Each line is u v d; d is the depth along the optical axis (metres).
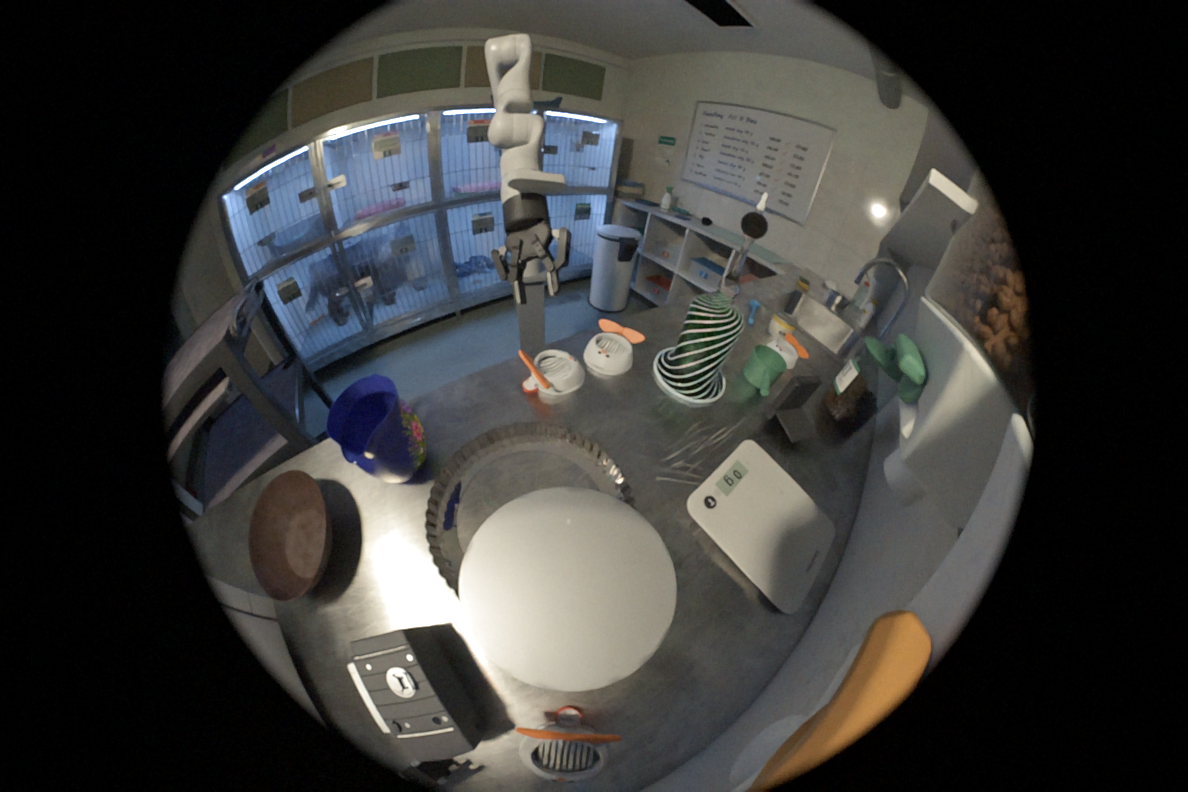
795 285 1.028
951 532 0.084
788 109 0.916
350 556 0.194
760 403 0.452
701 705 0.138
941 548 0.087
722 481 0.318
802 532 0.267
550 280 0.375
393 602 0.177
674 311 0.634
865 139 0.650
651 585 0.218
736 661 0.172
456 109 0.899
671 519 0.297
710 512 0.288
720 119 1.326
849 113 0.613
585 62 1.313
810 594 0.219
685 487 0.328
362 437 0.257
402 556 0.217
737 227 1.767
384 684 0.084
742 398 0.455
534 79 1.286
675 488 0.326
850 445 0.401
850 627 0.129
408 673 0.101
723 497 0.303
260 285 0.404
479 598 0.189
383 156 0.838
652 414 0.407
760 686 0.143
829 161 0.943
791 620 0.199
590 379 0.442
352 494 0.246
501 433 0.335
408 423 0.246
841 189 0.989
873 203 0.858
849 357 0.751
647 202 2.080
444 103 1.111
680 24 0.665
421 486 0.280
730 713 0.124
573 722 0.121
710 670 0.168
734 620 0.209
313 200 0.946
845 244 1.155
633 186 2.087
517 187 0.308
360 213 1.146
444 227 1.401
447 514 0.263
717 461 0.359
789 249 1.513
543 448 0.344
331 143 0.665
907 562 0.124
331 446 0.280
